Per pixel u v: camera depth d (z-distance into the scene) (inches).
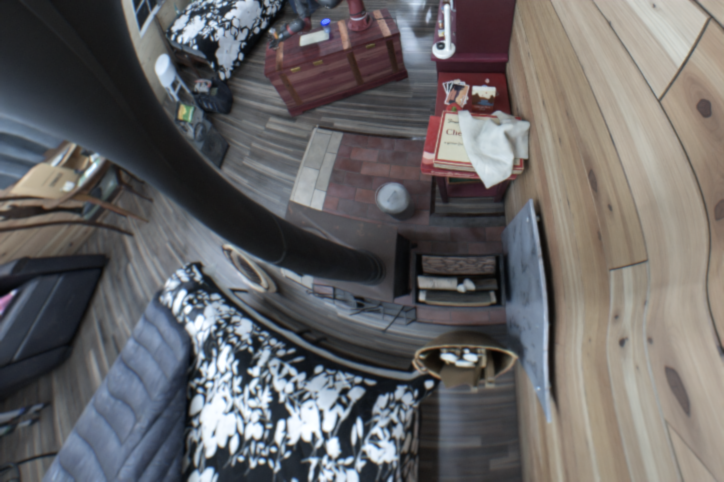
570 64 22.95
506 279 31.43
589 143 17.59
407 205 43.09
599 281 9.58
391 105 76.16
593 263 11.73
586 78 19.56
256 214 7.60
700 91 8.06
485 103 47.82
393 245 26.39
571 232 16.99
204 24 64.91
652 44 11.82
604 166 14.81
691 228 5.22
